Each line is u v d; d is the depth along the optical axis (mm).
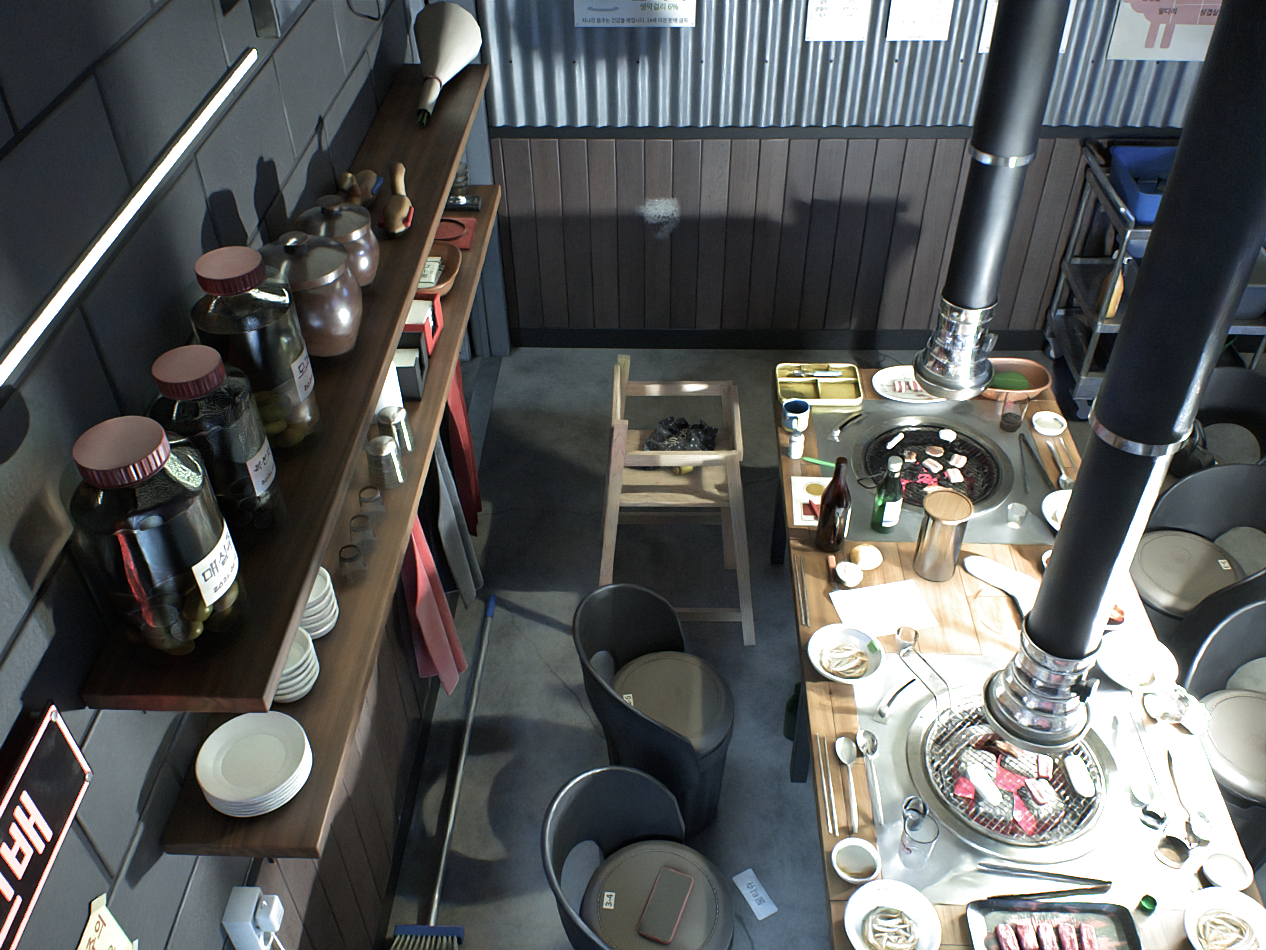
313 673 1665
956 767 2306
